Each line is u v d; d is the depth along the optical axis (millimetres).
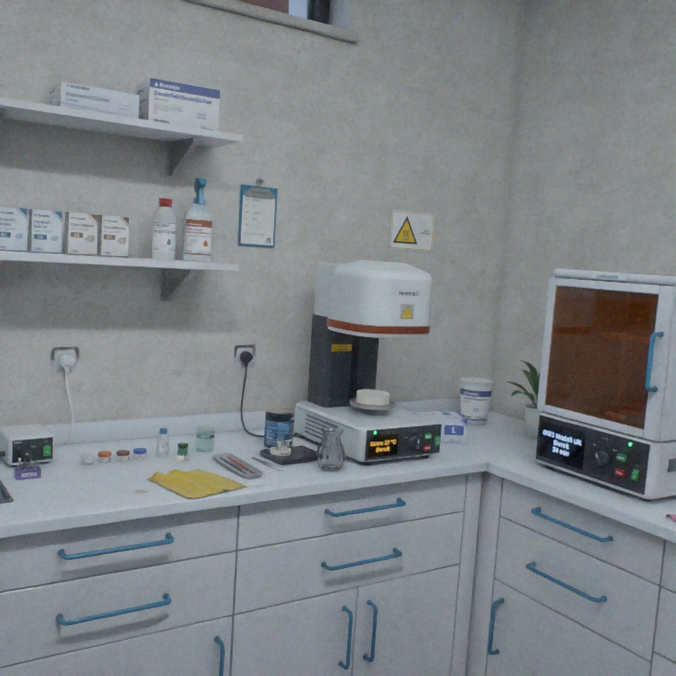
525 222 2952
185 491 1817
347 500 2058
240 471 2007
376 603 2160
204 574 1847
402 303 2175
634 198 2551
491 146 2947
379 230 2706
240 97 2355
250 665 1953
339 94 2547
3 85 1990
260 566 1932
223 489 1835
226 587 1885
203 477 1919
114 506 1695
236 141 2137
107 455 2023
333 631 2087
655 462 1951
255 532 1911
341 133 2570
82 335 2181
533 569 2127
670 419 1957
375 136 2647
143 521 1744
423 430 2233
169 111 2073
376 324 2153
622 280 2021
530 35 2927
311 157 2518
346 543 2074
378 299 2145
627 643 1920
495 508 2300
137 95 2019
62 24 2050
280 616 1985
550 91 2847
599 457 2049
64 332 2153
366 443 2125
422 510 2212
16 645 1621
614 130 2615
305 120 2489
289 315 2547
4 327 2065
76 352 2178
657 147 2480
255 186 2413
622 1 2587
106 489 1807
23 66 2011
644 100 2519
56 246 2000
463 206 2907
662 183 2465
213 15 2276
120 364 2252
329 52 2506
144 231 2242
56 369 2153
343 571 2080
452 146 2841
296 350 2579
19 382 2103
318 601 2046
